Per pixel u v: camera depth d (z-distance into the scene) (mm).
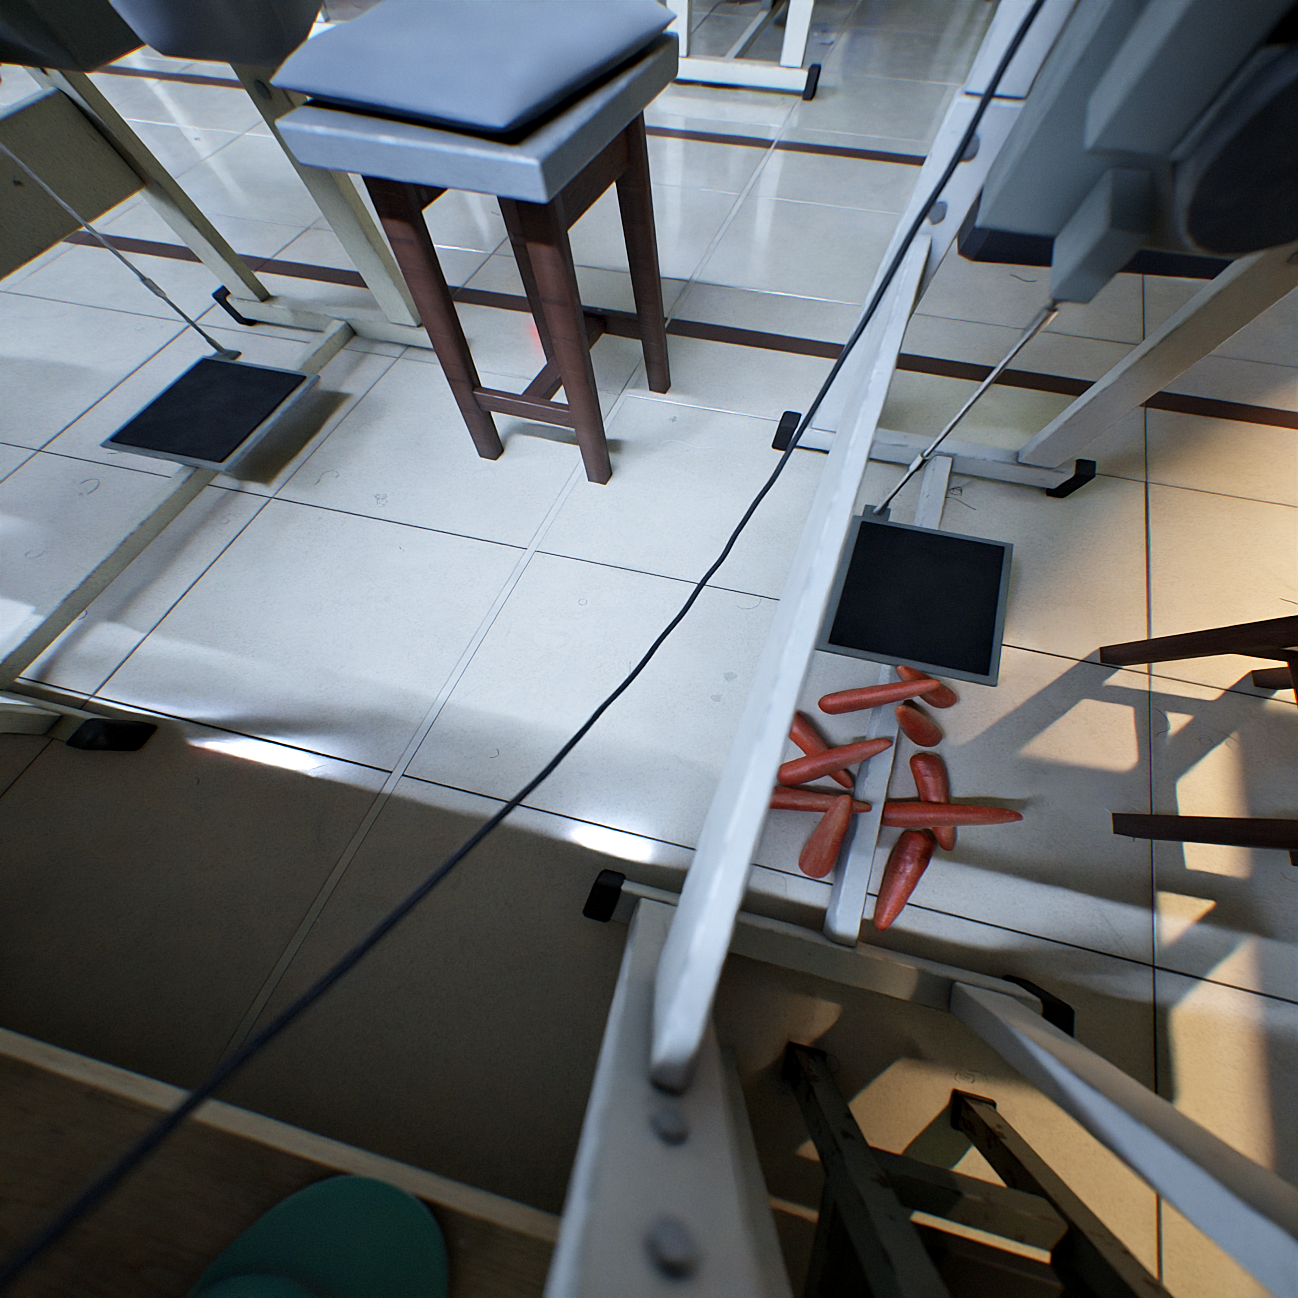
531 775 607
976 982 471
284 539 753
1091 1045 497
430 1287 274
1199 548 743
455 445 831
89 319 970
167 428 730
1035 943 533
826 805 532
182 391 762
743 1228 156
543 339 827
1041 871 562
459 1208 295
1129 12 269
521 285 1013
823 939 492
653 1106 201
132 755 618
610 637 684
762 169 1200
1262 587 715
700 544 748
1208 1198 244
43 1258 286
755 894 553
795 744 622
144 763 614
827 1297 324
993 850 571
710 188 1165
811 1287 341
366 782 604
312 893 554
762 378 898
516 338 945
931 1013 508
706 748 621
